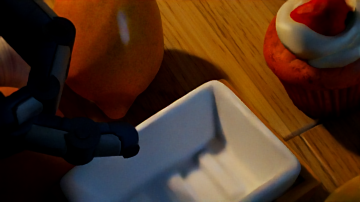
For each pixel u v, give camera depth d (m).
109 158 0.463
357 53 0.460
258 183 0.458
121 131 0.402
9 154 0.406
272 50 0.485
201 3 0.592
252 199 0.422
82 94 0.520
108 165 0.464
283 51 0.479
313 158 0.491
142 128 0.467
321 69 0.465
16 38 0.433
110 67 0.500
